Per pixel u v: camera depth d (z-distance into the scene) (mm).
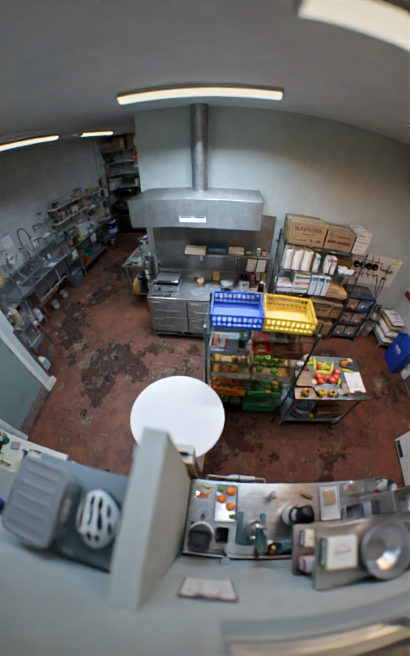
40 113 1022
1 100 525
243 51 537
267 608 445
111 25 277
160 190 2564
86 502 728
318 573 612
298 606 438
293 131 2003
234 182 2581
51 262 4407
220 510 1478
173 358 3623
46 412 2811
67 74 546
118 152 5878
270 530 1360
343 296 3188
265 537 1022
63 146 3841
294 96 1173
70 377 3272
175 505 986
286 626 347
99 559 624
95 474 893
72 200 4513
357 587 502
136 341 3851
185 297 3272
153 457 721
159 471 688
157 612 377
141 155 2351
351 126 1807
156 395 1970
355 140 1923
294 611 405
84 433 2670
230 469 2476
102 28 281
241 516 1424
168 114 1960
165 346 3792
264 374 2315
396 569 511
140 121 2014
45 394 2963
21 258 3656
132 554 487
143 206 2270
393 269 3135
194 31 381
